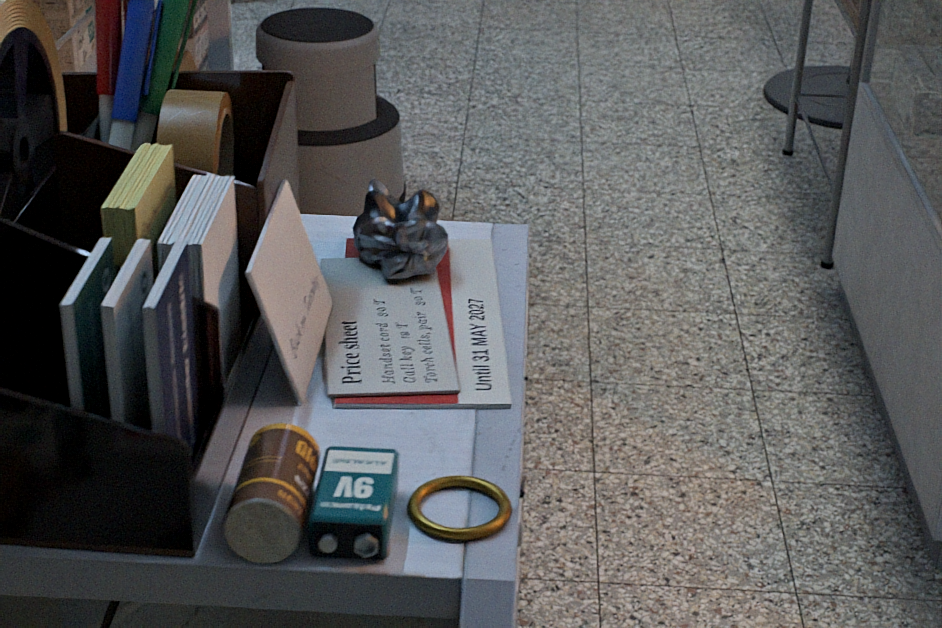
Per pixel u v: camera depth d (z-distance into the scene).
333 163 3.344
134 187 0.551
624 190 3.673
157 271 0.573
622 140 3.954
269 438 0.533
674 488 2.582
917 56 2.888
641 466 2.638
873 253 2.845
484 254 0.718
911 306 2.552
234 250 0.600
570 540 2.447
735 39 4.710
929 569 2.407
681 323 3.094
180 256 0.514
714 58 4.546
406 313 0.661
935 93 2.716
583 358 2.959
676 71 4.435
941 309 2.371
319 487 0.524
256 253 0.581
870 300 2.850
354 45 3.300
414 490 0.553
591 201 3.611
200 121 0.610
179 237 0.544
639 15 4.897
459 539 0.526
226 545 0.521
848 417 2.797
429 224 0.684
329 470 0.532
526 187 3.672
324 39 3.286
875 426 2.772
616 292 3.206
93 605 0.859
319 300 0.645
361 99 3.362
